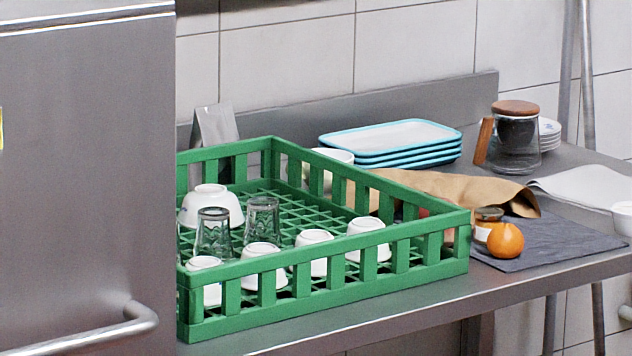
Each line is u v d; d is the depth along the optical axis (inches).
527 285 104.59
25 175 81.91
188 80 120.97
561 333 151.03
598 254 109.16
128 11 83.15
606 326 154.45
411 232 101.60
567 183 121.80
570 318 151.27
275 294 96.50
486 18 136.62
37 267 83.54
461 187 116.08
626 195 120.20
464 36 135.67
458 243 104.17
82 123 83.11
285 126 126.40
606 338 154.86
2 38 79.44
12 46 79.85
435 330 141.60
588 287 151.72
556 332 150.61
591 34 144.23
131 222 86.21
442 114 135.50
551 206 118.21
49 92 81.61
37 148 81.95
